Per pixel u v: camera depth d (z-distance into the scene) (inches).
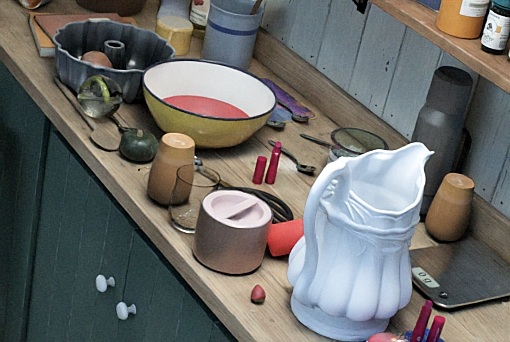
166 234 76.14
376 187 70.83
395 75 91.52
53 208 94.62
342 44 96.87
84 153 85.29
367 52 94.18
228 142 86.12
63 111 89.06
